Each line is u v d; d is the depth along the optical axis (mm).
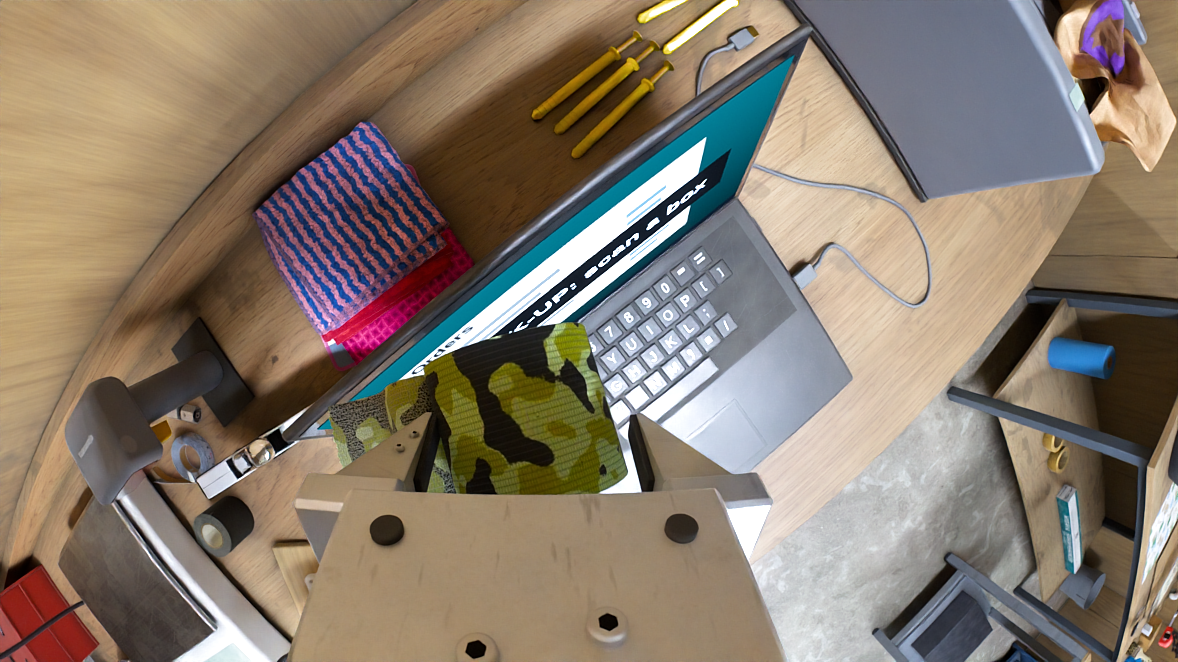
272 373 421
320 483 101
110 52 154
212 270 407
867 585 1528
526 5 406
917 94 351
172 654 365
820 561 1497
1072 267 1217
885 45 344
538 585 70
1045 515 1343
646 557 75
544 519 82
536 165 421
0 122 109
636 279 420
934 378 469
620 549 77
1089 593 1503
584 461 131
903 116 385
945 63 299
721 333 428
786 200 439
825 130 436
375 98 383
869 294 454
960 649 1336
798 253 444
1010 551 1598
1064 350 1187
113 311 326
